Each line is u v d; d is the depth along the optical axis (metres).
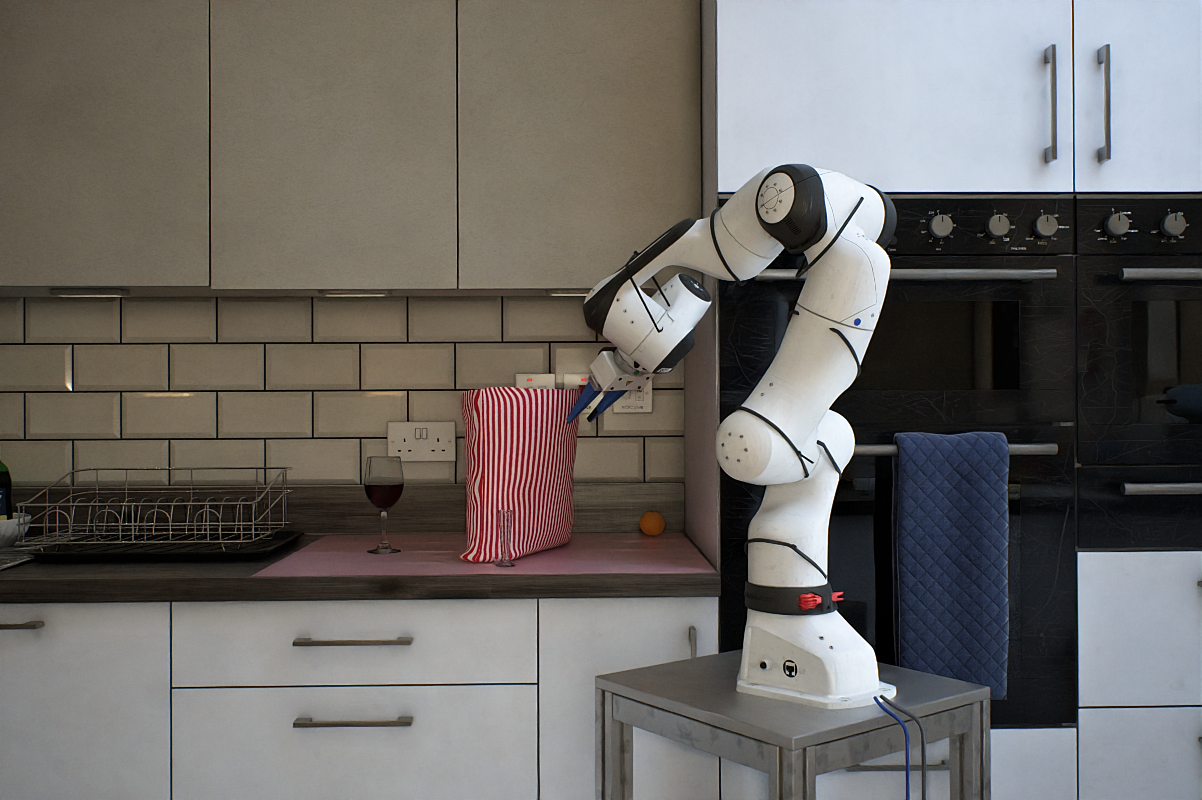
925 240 1.932
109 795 1.894
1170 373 1.977
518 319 2.508
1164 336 1.977
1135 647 1.941
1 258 2.102
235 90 2.115
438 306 2.504
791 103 1.929
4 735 1.890
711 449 2.016
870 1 1.933
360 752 1.905
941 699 1.528
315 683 1.904
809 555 1.580
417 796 1.908
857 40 1.932
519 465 2.062
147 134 2.110
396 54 2.123
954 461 1.856
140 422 2.486
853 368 1.560
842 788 1.927
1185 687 1.943
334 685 1.915
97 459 2.483
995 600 1.855
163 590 1.875
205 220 2.112
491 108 2.127
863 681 1.526
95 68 2.108
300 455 2.495
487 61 2.127
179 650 1.898
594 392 2.032
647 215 2.134
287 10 2.118
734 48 1.927
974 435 1.873
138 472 2.485
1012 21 1.939
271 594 1.880
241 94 2.115
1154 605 1.942
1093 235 1.940
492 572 1.913
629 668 1.918
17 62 2.104
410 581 1.886
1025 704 1.933
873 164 1.932
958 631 1.856
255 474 2.492
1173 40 1.947
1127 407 1.940
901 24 1.934
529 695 1.913
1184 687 1.943
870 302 1.527
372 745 1.906
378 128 2.121
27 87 2.105
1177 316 1.977
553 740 1.914
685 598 1.921
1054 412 1.937
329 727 1.904
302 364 2.496
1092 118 1.942
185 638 1.899
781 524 1.587
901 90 1.934
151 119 2.110
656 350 1.841
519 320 2.508
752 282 1.924
